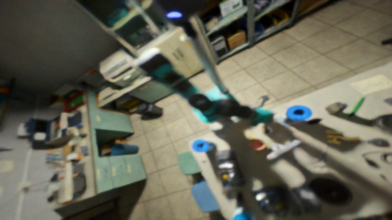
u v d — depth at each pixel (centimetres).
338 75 145.5
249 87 179.7
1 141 139.5
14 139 148.2
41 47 146.6
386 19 146.0
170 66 39.9
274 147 80.1
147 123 227.6
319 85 149.2
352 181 65.9
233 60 204.0
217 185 88.3
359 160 67.4
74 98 193.7
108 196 186.8
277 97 161.9
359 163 67.1
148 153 206.2
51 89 200.8
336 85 81.8
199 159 98.7
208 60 56.3
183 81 40.2
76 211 151.1
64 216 141.3
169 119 212.7
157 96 215.1
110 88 190.2
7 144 141.6
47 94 206.9
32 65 160.9
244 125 94.6
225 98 37.2
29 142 156.6
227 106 37.0
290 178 75.3
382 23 146.2
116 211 193.4
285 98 158.1
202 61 56.5
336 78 145.3
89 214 168.1
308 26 176.9
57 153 158.4
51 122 168.2
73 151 154.1
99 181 132.6
